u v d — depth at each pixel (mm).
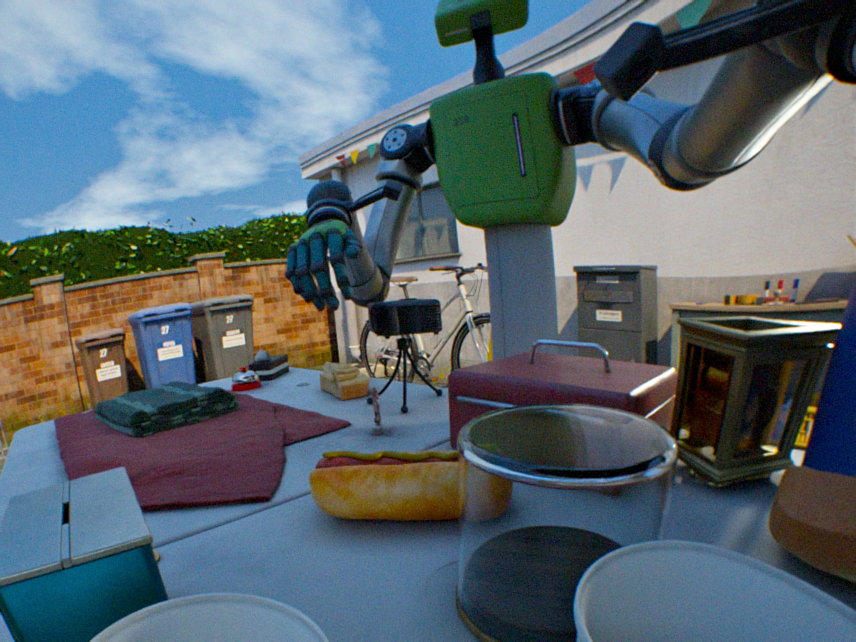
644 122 476
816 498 199
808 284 1819
